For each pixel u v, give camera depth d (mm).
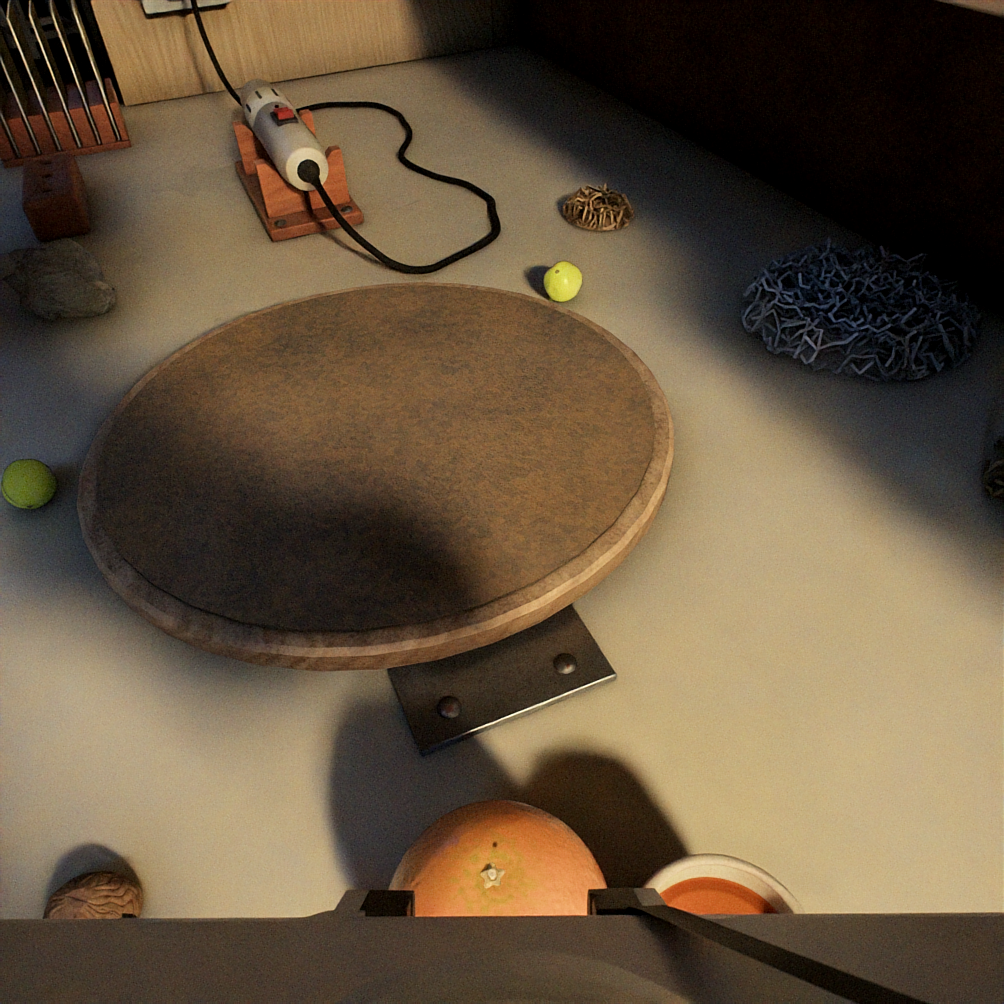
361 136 969
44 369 621
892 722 372
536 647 405
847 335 571
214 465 478
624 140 924
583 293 672
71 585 456
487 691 387
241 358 563
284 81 1146
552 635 410
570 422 494
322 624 388
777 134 785
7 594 453
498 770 363
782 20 735
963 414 535
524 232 761
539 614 400
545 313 590
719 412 547
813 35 708
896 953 112
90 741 382
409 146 938
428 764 367
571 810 348
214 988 101
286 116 754
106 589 453
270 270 726
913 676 390
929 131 630
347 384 534
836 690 386
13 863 341
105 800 360
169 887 331
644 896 168
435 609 392
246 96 854
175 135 999
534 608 395
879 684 387
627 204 763
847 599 426
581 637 408
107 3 1013
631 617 423
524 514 437
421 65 1176
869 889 319
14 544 482
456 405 512
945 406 542
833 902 316
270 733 382
